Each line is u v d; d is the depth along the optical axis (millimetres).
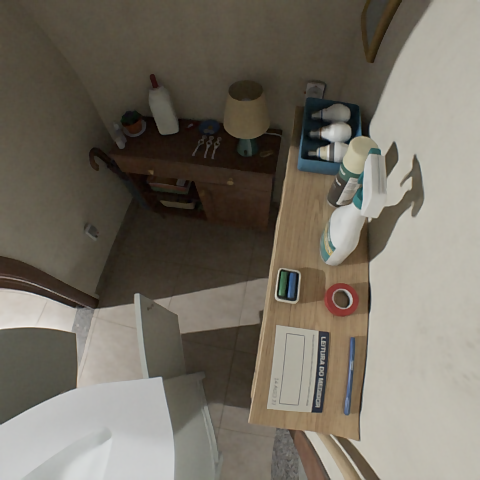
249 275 1855
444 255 290
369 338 479
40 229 1189
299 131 721
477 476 248
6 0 1043
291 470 1331
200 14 908
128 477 690
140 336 899
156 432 722
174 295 1804
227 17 906
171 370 1114
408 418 302
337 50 951
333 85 1109
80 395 769
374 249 535
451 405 251
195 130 1392
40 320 1720
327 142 698
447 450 264
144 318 966
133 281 1854
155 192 1719
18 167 1027
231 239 1981
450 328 254
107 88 1304
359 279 536
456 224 273
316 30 894
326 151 630
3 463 737
